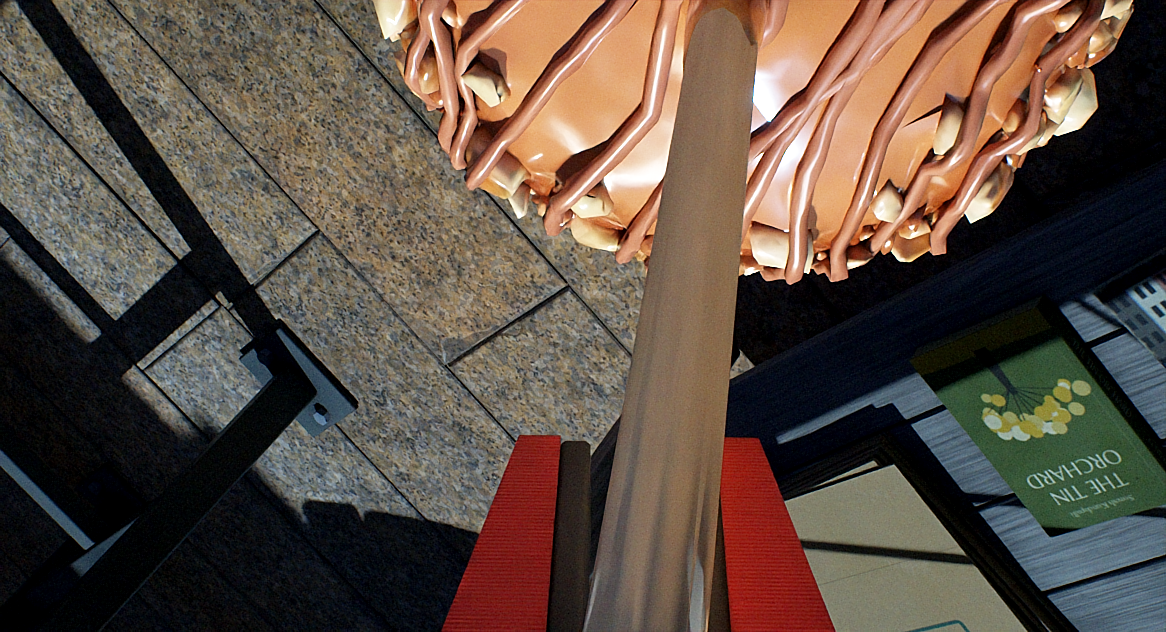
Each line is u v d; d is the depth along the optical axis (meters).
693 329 0.104
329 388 1.761
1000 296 1.052
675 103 0.172
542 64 0.172
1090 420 1.059
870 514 1.184
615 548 0.086
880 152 0.173
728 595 0.095
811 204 0.179
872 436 1.181
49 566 2.050
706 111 0.132
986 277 1.049
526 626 0.091
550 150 0.180
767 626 0.091
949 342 1.079
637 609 0.081
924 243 0.194
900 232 0.190
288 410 1.745
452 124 0.187
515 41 0.172
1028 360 1.054
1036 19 0.166
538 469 0.106
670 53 0.166
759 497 0.103
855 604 1.251
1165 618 1.151
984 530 1.184
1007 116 0.175
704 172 0.122
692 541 0.087
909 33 0.166
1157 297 0.987
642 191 0.180
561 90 0.173
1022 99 0.175
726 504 0.102
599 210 0.181
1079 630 1.199
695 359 0.101
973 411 1.103
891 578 1.214
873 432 1.179
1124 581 1.149
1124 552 1.132
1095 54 0.184
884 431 1.171
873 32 0.164
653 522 0.087
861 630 1.266
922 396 1.136
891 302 1.106
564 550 0.099
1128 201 0.966
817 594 0.094
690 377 0.099
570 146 0.178
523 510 0.102
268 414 1.729
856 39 0.164
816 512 1.210
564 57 0.170
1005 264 1.035
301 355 1.749
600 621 0.082
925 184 0.177
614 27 0.167
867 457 1.160
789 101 0.170
